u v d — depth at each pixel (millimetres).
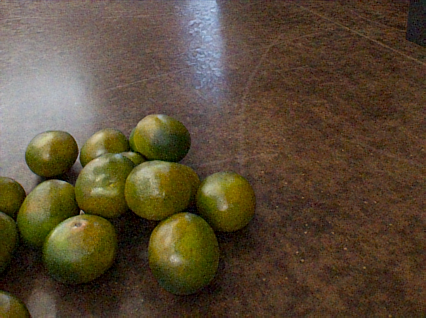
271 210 512
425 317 387
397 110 710
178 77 874
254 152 620
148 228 496
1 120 748
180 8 1354
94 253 415
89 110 764
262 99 768
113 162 467
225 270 438
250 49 997
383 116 695
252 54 968
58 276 414
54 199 455
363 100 746
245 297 410
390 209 506
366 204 514
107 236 429
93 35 1149
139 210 423
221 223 457
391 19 1140
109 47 1058
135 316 399
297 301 404
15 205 482
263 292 414
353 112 711
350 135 649
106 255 422
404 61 888
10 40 1142
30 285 437
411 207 507
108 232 432
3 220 439
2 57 1029
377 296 406
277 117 708
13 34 1188
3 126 729
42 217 447
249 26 1153
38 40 1132
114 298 417
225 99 775
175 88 828
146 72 905
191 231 403
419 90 770
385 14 1182
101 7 1411
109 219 467
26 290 432
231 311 398
